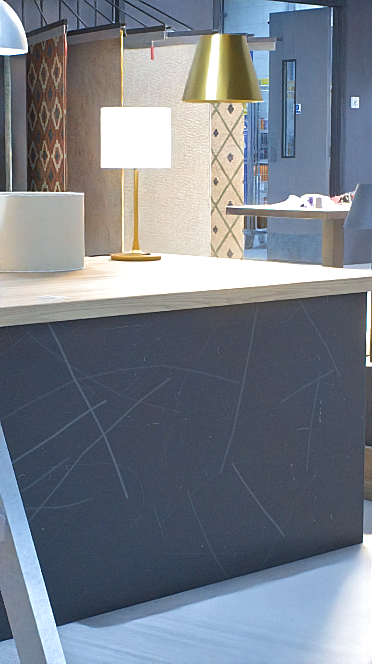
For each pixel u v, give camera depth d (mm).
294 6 23856
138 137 3962
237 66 3651
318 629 3063
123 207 10591
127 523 3184
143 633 3035
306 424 3551
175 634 3029
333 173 13040
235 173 10369
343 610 3191
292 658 2887
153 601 3253
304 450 3555
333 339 3589
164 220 10349
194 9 11613
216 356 3320
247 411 3406
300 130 13235
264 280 3433
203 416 3310
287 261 13573
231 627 3075
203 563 3355
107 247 9772
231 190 10399
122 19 11027
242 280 3432
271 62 13444
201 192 10105
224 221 10456
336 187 13026
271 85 13469
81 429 3070
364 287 3559
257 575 3455
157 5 11346
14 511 1446
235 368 3366
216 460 3352
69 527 3073
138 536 3209
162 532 3258
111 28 9493
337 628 3070
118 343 3117
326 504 3631
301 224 13324
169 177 10279
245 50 3680
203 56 3666
